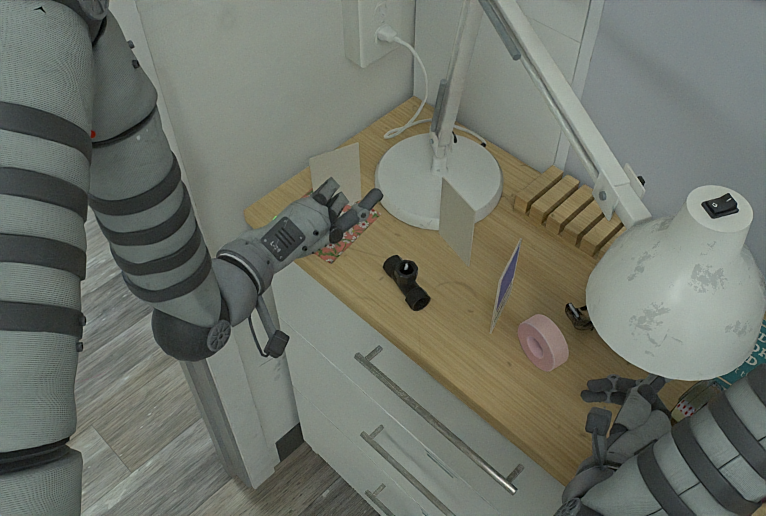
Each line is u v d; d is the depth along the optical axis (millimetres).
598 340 990
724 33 847
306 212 824
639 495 571
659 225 560
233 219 1169
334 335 1204
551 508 986
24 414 392
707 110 919
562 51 1029
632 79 973
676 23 883
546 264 1071
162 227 623
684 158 984
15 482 383
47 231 417
